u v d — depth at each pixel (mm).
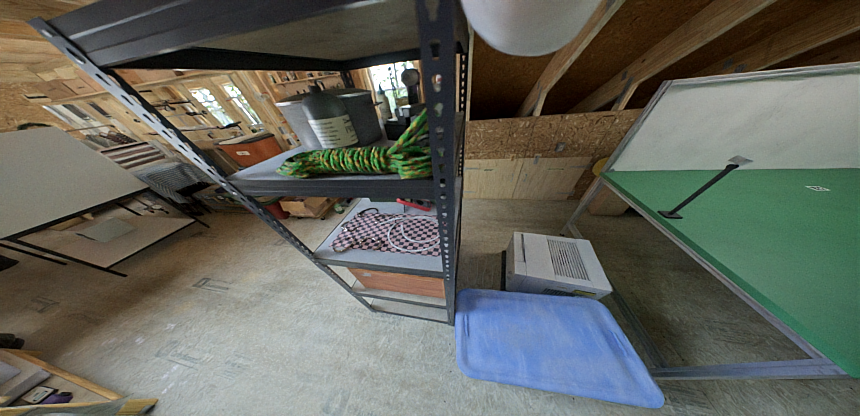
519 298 1117
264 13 227
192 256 2265
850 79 856
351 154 398
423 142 522
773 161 1147
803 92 910
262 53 582
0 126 2916
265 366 1251
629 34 1229
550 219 2132
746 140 1091
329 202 2732
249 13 230
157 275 2062
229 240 2452
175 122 4617
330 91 534
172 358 1352
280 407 1077
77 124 4765
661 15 1094
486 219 2251
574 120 1729
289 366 1236
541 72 1637
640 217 2008
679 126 1097
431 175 392
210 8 234
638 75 1434
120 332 1559
